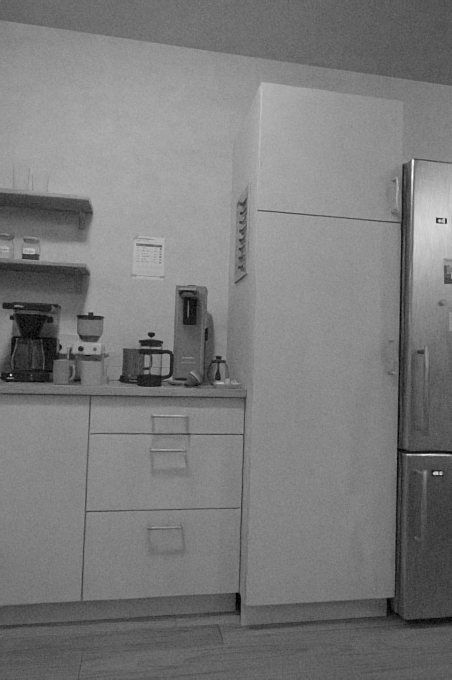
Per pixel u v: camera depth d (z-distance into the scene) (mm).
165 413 1905
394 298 1977
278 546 1856
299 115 1929
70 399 1843
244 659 1674
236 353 2192
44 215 2318
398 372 1969
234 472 1946
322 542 1888
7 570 1784
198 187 2456
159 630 1834
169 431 1906
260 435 1858
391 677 1603
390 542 1939
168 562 1888
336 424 1914
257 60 2534
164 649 1716
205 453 1928
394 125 2002
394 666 1662
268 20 2254
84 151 2361
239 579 1948
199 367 2230
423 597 1898
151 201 2411
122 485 1867
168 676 1572
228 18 2249
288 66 2564
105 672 1582
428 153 2694
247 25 2292
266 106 1906
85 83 2372
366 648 1761
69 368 1915
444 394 1943
